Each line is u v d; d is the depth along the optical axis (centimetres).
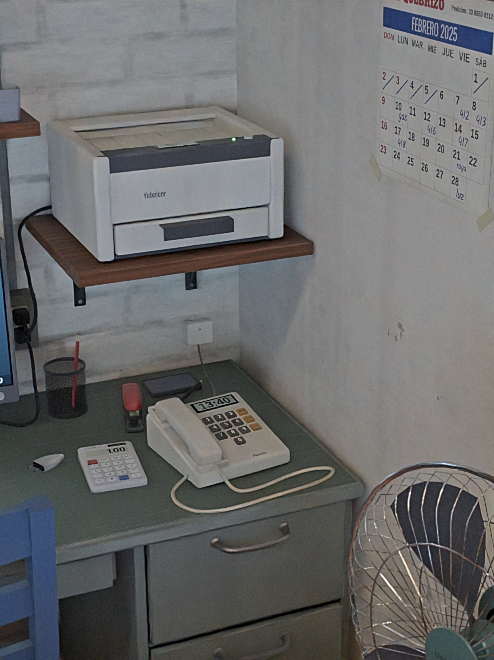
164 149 214.3
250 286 262.6
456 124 179.3
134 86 245.4
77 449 233.2
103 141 233.3
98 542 203.3
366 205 209.0
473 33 171.9
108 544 203.9
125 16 239.6
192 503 214.1
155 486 219.8
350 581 151.2
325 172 221.5
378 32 196.5
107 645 238.3
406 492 140.8
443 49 179.5
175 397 230.3
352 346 221.9
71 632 268.5
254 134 226.8
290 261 241.5
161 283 262.1
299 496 216.5
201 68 249.1
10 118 211.7
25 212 244.9
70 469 225.9
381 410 215.2
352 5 203.1
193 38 246.8
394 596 221.4
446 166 183.5
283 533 216.2
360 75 204.1
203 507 212.8
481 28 170.0
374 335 213.4
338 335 226.6
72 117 242.2
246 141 219.6
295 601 224.8
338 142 215.0
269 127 241.2
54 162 234.4
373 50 198.9
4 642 276.3
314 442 235.1
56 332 255.8
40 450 232.9
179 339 267.7
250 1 240.5
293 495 216.8
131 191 213.8
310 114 223.6
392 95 195.1
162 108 248.8
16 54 234.0
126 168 212.3
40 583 178.5
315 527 221.0
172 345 267.5
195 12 244.7
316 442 235.6
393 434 212.4
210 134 238.0
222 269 266.1
